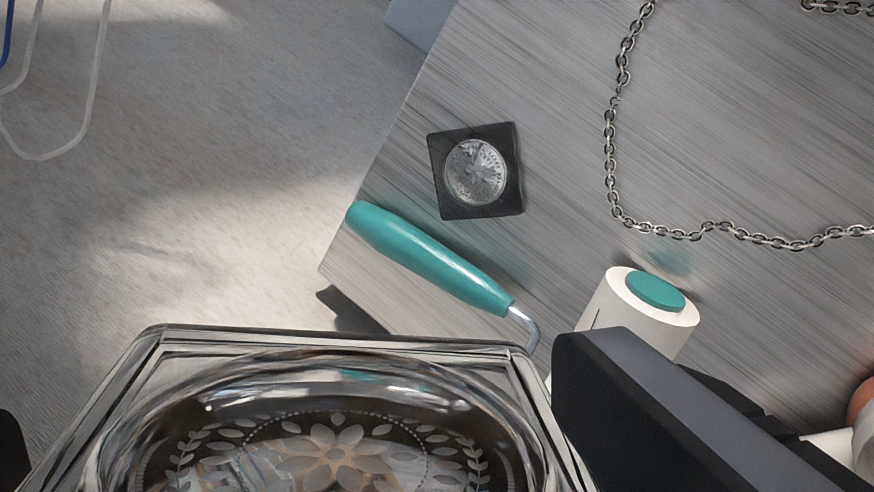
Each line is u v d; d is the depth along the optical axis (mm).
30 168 393
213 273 400
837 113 260
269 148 554
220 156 507
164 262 387
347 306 439
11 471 56
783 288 290
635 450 51
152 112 508
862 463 253
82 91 484
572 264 334
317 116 652
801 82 263
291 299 417
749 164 281
